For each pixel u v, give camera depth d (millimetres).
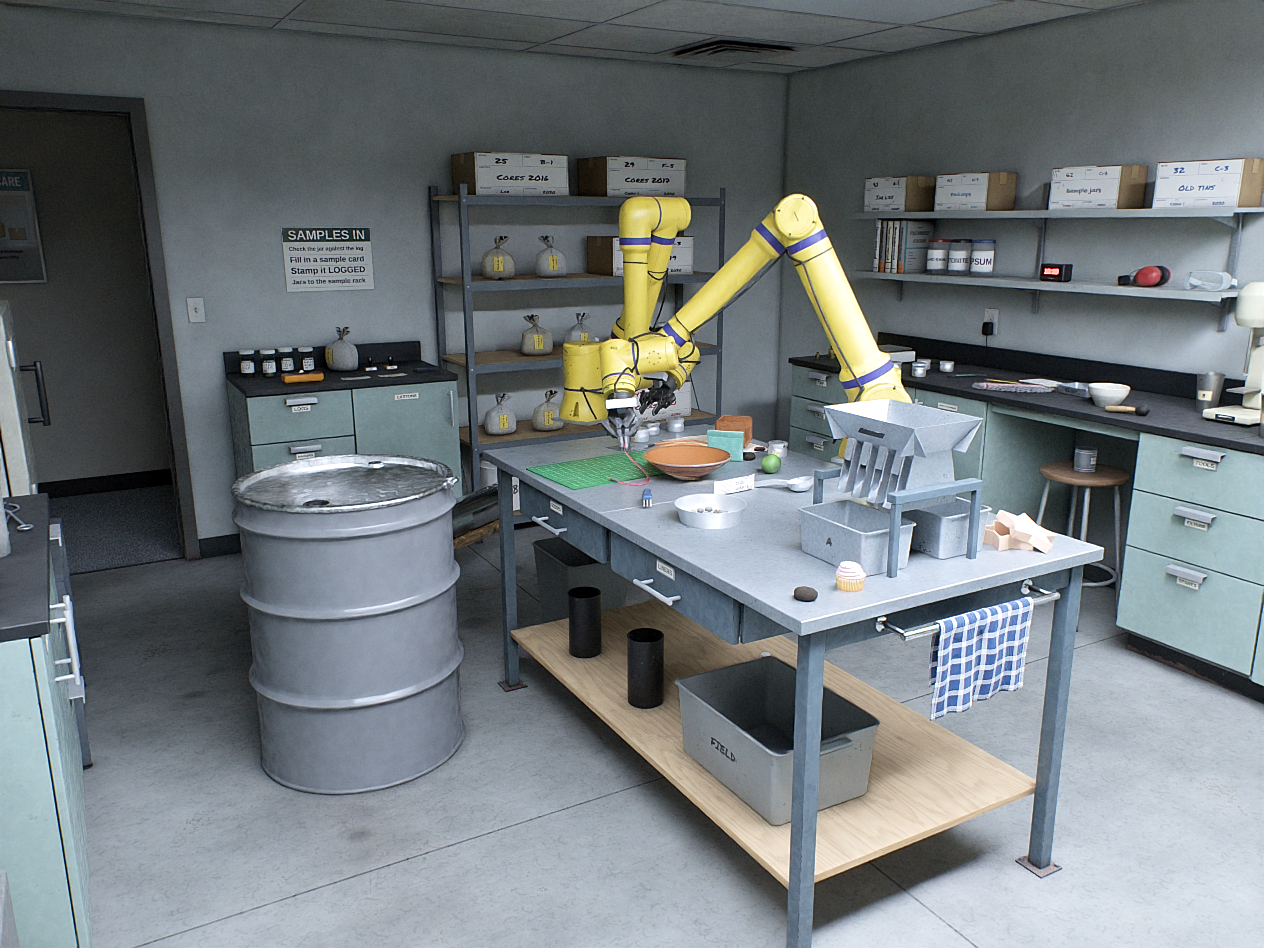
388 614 2812
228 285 4700
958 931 2344
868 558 2154
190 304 4633
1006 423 4290
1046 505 4544
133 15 4277
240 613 4225
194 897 2468
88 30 4227
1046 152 4512
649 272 3665
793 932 2164
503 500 3371
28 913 1944
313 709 2828
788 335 6278
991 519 2584
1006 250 4764
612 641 3401
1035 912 2409
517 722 3305
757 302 6224
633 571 2557
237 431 4666
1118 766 3045
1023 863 2581
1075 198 4153
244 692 3523
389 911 2412
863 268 5620
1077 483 3928
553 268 5099
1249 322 3470
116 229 5834
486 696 3485
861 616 2008
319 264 4877
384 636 2825
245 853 2635
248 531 2771
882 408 2407
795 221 2802
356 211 4914
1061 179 4190
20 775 1883
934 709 2092
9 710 1849
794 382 5286
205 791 2919
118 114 4382
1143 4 4048
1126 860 2604
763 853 2270
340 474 3122
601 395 3809
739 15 4251
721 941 2310
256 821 2773
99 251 5816
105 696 3501
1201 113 3901
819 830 2355
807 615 1962
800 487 2812
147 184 4438
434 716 3001
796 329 6202
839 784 2436
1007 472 4362
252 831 2728
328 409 4495
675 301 5911
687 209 3585
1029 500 4477
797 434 5319
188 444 4764
